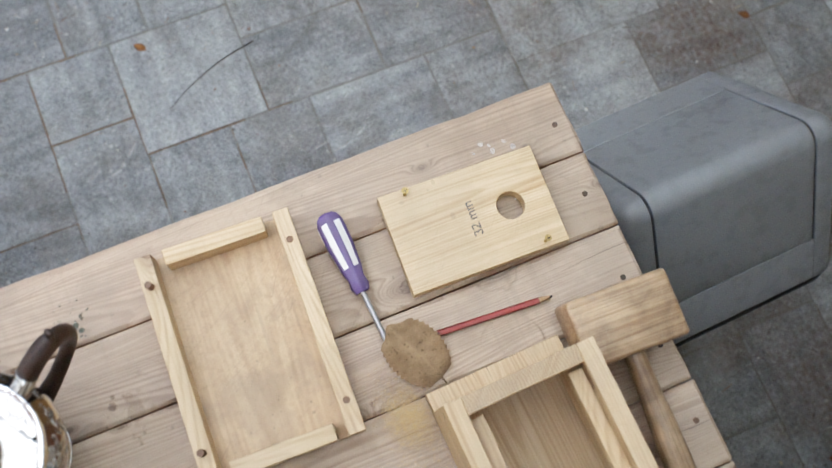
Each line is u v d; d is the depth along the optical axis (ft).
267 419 3.018
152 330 3.115
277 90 6.914
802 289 6.704
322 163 6.787
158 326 2.987
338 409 3.036
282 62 6.973
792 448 6.415
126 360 3.086
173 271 3.128
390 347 3.089
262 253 3.157
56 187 6.653
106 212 6.623
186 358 3.039
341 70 6.978
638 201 3.887
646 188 3.933
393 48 7.043
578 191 3.305
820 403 6.502
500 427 3.025
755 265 4.293
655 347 3.176
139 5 7.040
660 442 3.000
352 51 7.021
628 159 4.202
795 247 4.337
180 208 6.653
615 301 3.008
